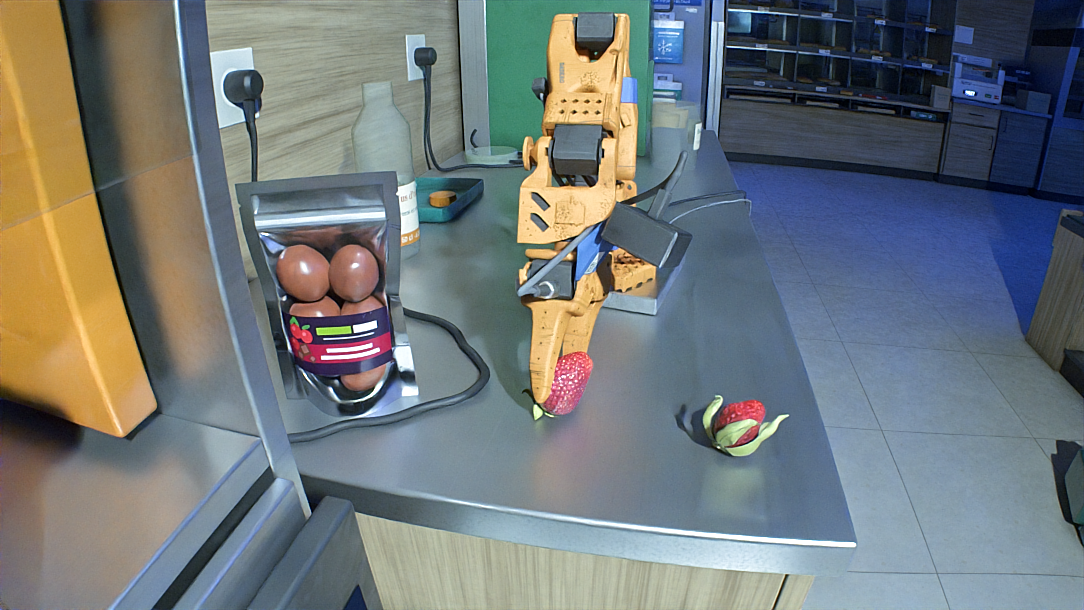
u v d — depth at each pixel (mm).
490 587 369
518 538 334
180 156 166
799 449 364
